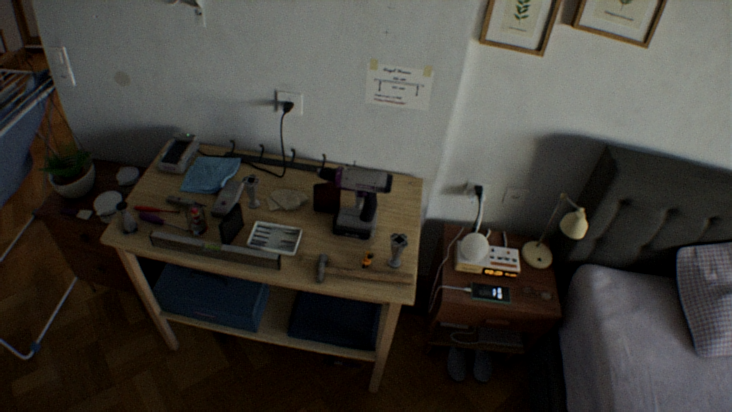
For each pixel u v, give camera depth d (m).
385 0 1.204
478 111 1.493
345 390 1.761
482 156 1.621
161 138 1.651
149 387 1.630
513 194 1.716
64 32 1.345
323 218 1.410
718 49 1.185
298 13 1.256
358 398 1.741
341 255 1.311
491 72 1.387
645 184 1.368
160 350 1.762
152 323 1.851
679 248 1.558
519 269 1.594
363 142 1.560
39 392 1.487
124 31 1.335
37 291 1.840
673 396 1.225
